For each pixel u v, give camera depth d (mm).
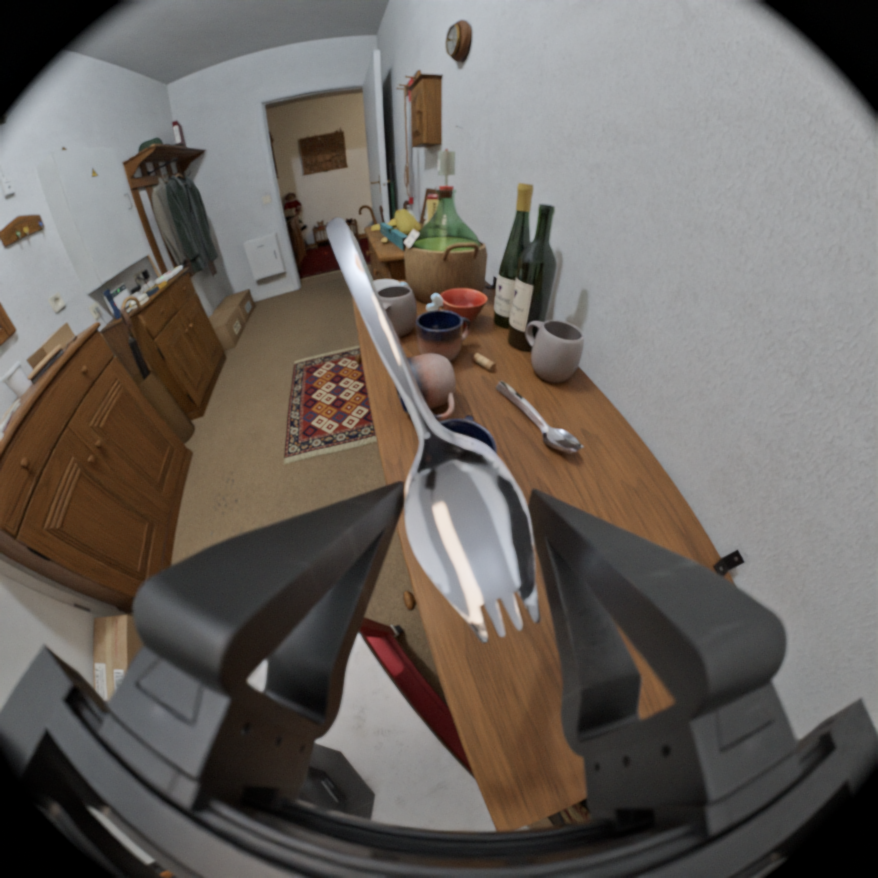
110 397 709
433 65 582
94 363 616
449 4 282
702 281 261
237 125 1225
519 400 463
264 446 1341
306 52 897
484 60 377
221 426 1434
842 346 107
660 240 296
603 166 318
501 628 71
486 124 535
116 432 728
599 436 442
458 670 244
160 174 1008
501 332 640
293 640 54
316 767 230
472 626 73
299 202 3348
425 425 94
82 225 471
